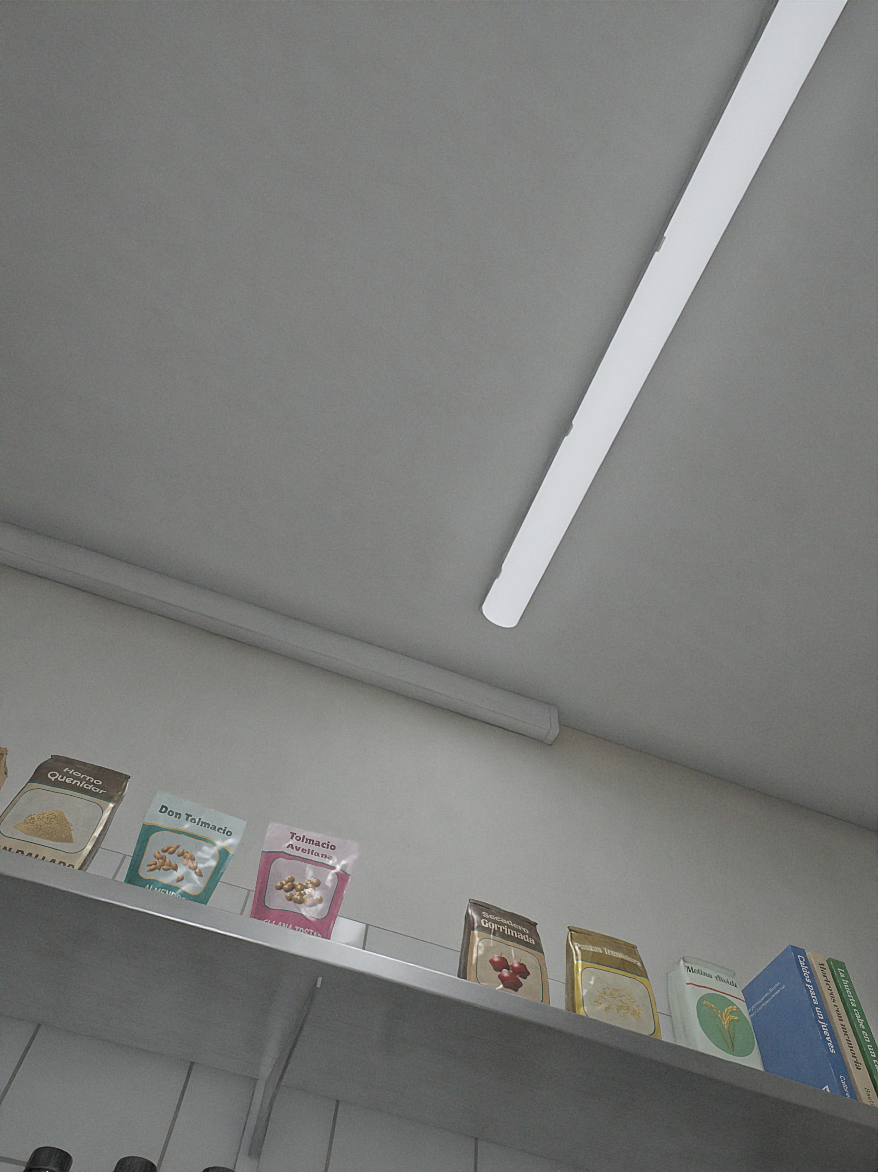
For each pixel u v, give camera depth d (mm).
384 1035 979
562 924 1440
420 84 1234
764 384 1434
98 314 1462
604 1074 985
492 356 1444
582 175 1281
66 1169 769
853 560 1607
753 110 1155
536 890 1479
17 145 1327
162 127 1294
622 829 1686
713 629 1721
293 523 1663
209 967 931
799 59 1120
